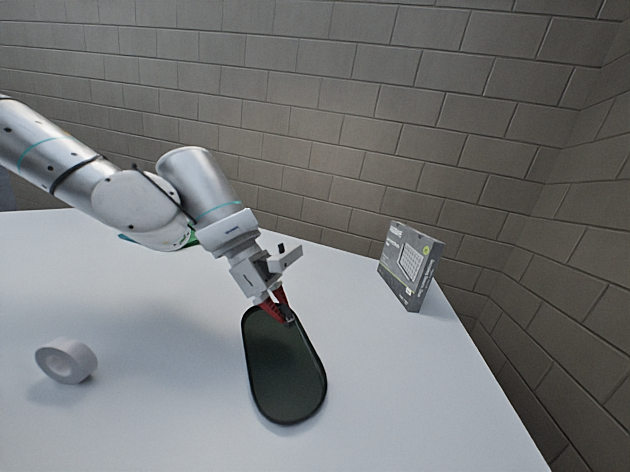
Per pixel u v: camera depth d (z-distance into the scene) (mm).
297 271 797
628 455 586
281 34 1313
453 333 612
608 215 815
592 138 966
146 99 1666
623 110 855
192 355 375
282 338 454
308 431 299
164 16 1457
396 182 1382
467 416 370
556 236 1028
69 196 330
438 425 344
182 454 247
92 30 1621
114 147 1872
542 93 1090
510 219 1279
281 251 345
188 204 333
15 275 466
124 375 318
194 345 395
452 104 1198
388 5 1148
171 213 309
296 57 1328
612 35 970
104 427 254
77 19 1627
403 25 1156
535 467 310
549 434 814
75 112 1878
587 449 683
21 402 258
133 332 394
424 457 296
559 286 944
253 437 278
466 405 391
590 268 832
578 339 807
